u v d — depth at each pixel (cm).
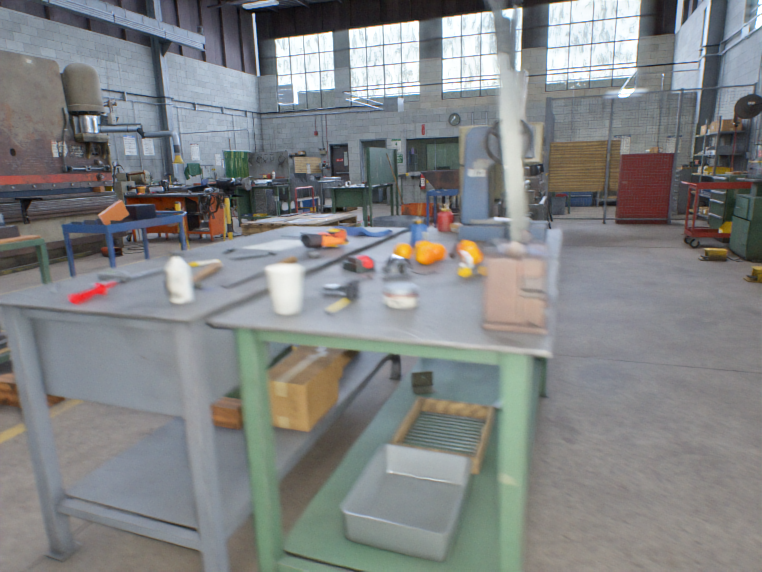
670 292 470.7
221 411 206.4
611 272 561.1
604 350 333.1
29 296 149.6
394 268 158.4
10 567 163.5
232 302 137.1
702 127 1034.2
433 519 149.8
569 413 251.7
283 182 1150.5
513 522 108.5
